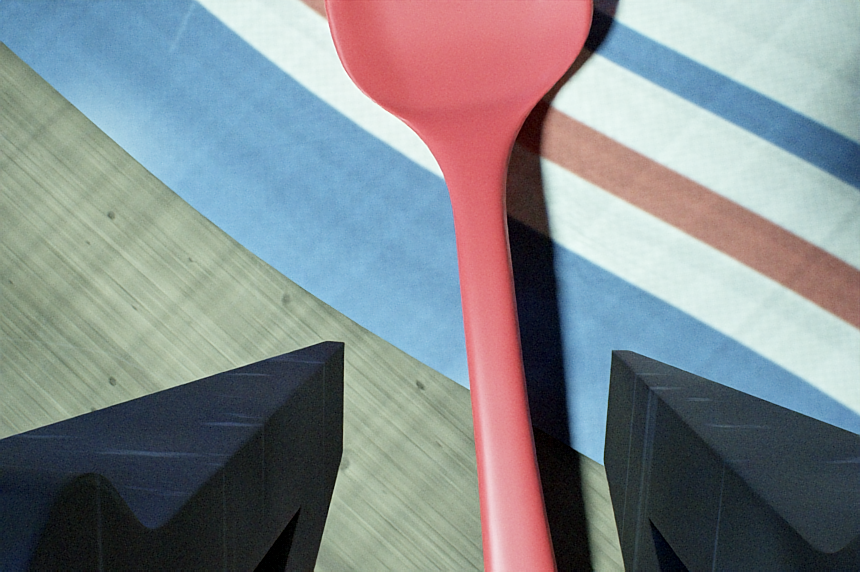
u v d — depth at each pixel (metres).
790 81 0.219
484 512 0.207
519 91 0.217
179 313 0.227
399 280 0.222
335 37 0.221
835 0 0.220
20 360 0.229
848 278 0.213
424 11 0.222
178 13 0.232
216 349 0.225
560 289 0.218
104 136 0.232
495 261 0.209
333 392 0.135
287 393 0.118
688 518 0.111
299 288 0.225
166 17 0.232
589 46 0.223
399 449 0.219
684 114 0.220
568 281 0.218
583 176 0.220
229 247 0.227
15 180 0.233
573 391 0.216
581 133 0.221
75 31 0.234
